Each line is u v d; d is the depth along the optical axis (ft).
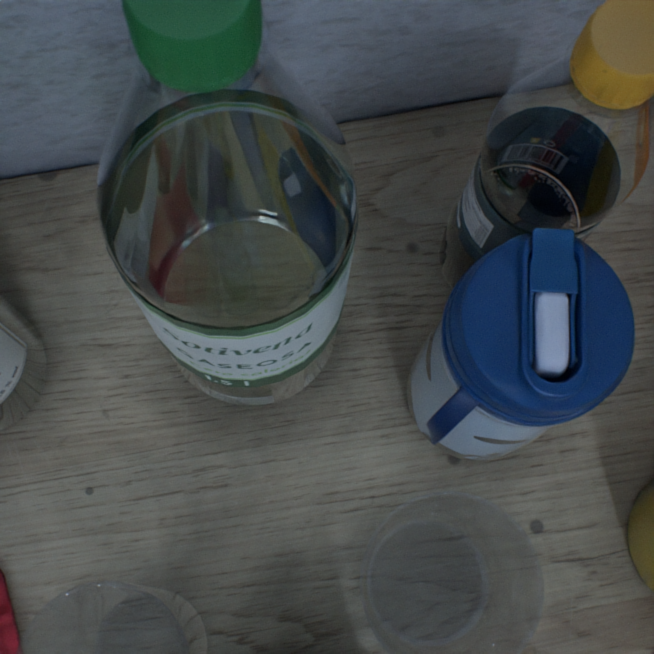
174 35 0.702
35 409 1.699
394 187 1.807
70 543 1.646
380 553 1.649
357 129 1.834
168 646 1.609
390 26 1.556
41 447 1.683
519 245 1.191
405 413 1.706
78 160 1.806
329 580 1.637
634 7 1.038
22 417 1.695
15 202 1.789
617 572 1.647
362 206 1.797
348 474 1.679
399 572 1.642
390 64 1.676
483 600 1.633
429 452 1.690
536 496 1.675
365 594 1.632
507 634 1.621
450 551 1.651
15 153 1.734
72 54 1.463
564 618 1.628
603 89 1.055
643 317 1.754
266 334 1.161
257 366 1.323
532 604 1.633
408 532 1.658
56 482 1.670
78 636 1.611
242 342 1.173
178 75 0.747
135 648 1.607
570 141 1.474
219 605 1.625
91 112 1.642
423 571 1.643
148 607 1.623
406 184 1.809
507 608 1.630
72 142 1.733
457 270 1.634
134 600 1.625
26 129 1.657
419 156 1.822
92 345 1.728
